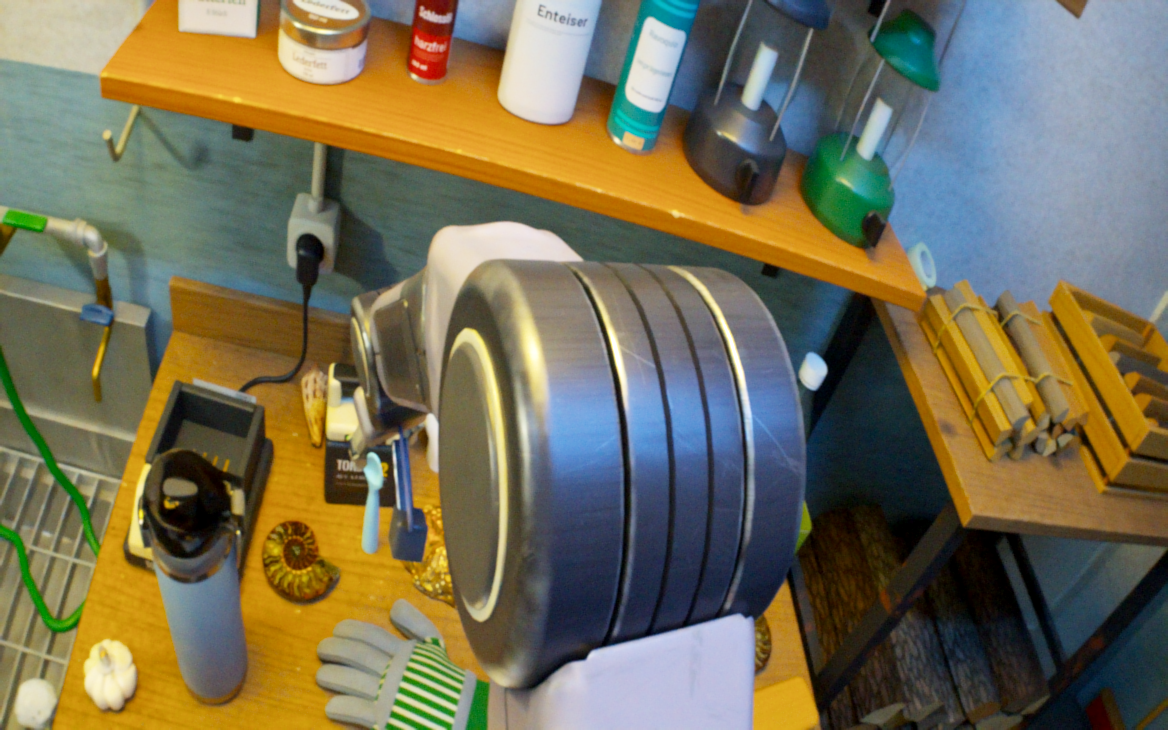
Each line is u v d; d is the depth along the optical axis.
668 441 0.151
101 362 0.864
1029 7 0.804
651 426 0.148
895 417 1.221
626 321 0.156
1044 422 0.832
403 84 0.680
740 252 0.734
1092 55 0.845
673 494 0.150
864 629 0.896
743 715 0.169
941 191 0.960
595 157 0.711
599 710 0.150
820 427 1.211
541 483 0.137
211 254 0.896
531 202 0.914
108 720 0.610
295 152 0.833
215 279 0.919
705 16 0.796
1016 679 1.166
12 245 0.834
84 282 0.889
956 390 0.859
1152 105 0.894
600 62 0.818
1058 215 1.001
